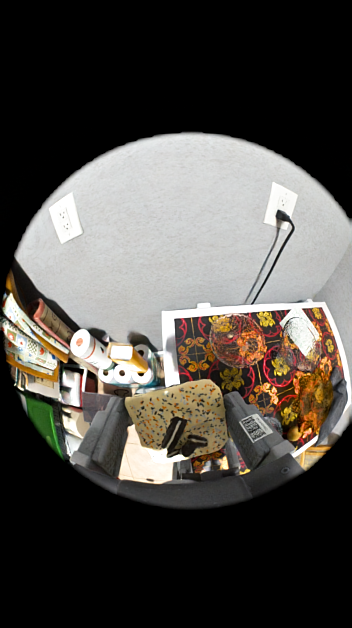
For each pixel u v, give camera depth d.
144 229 0.279
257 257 0.387
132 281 0.419
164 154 0.116
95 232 0.245
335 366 0.319
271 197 0.203
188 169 0.159
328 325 0.433
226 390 0.326
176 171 0.161
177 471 0.444
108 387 0.897
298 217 0.238
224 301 0.573
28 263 0.195
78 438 0.407
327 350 0.373
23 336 0.220
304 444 0.202
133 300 0.498
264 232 0.305
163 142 0.084
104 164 0.094
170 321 0.424
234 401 0.095
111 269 0.360
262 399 0.309
